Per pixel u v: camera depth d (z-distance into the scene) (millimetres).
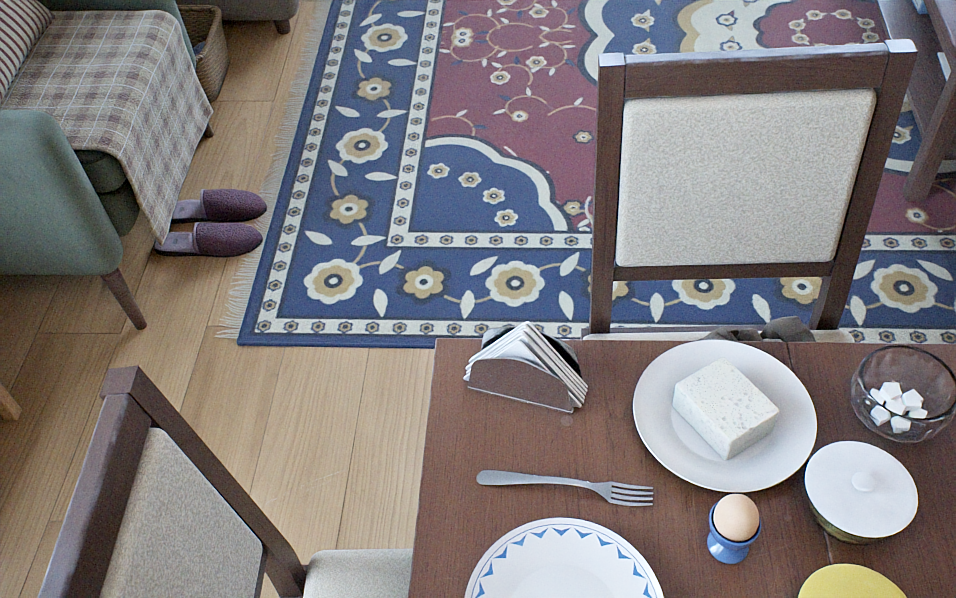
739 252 1419
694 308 2150
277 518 1874
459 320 2161
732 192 1344
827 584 915
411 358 2104
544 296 2193
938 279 2169
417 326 2156
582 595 964
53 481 1955
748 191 1343
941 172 2381
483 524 1023
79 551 834
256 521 1180
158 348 2158
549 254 2276
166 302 2244
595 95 2645
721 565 982
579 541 990
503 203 2394
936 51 2483
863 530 947
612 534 988
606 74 1232
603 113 1271
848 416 1087
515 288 2213
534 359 1059
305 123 2629
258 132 2619
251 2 2781
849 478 982
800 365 1134
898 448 1058
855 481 968
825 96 1246
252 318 2196
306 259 2305
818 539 996
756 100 1250
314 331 2162
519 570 980
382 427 1994
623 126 1283
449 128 2588
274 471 1941
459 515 1031
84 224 1897
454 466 1069
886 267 2198
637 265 1442
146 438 958
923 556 980
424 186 2448
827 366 1131
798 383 1095
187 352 2147
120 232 2063
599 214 1383
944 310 2113
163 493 959
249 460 1961
